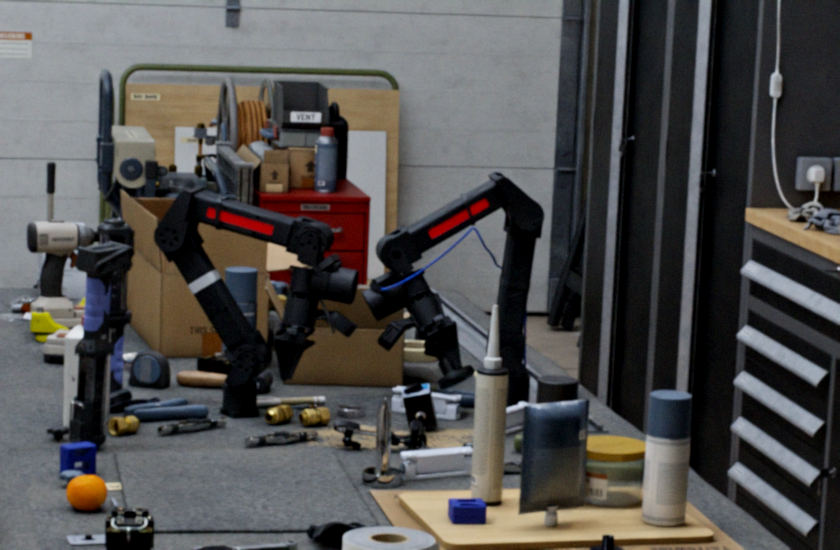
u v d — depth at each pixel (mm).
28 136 9648
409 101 9921
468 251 10073
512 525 3757
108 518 3526
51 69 9622
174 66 9595
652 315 7359
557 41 9998
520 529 3736
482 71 9958
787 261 6220
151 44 9680
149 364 4679
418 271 4561
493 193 4570
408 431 4428
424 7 9868
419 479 4080
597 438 3959
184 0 9677
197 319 4984
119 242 4423
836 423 5876
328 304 4748
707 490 4090
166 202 5337
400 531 2369
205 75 9743
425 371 4962
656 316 7323
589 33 9971
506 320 4615
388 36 9859
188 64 9618
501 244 10096
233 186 7466
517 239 4592
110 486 3949
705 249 6872
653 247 7361
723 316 6712
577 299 9836
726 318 6687
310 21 9788
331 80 9844
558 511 3852
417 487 4030
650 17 7414
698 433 6918
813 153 6509
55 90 9638
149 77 9701
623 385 7662
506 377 3840
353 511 3843
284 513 3813
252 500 3881
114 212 7627
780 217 6339
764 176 6493
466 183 10024
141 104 9569
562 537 3702
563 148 10077
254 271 4860
